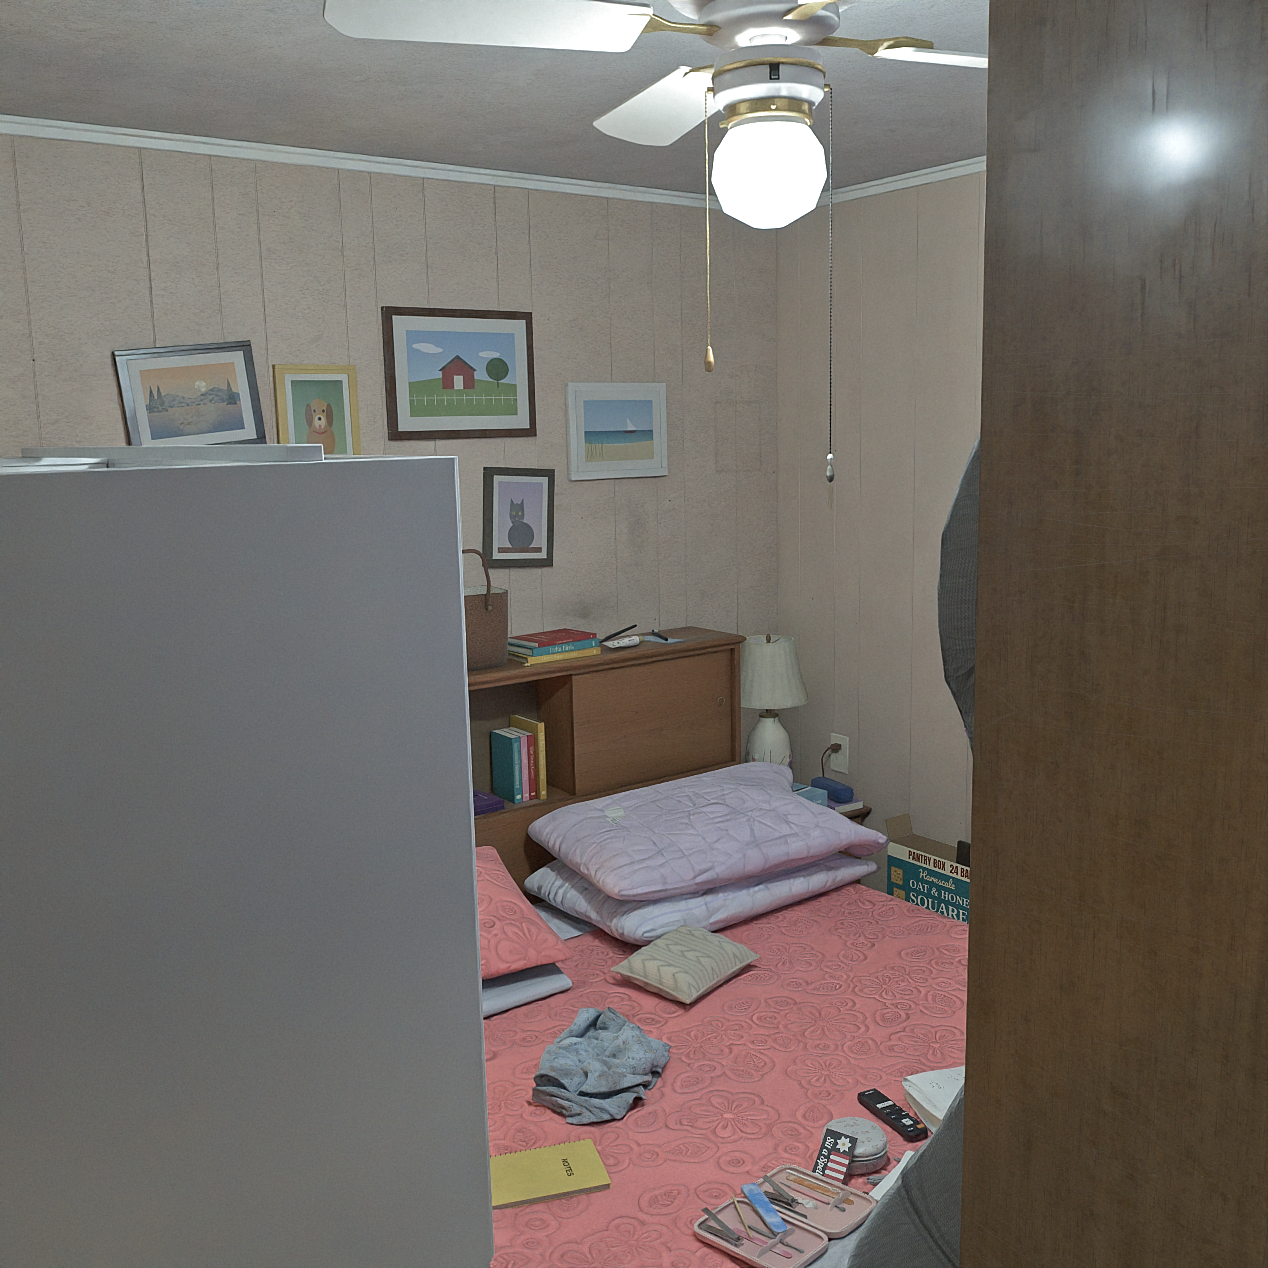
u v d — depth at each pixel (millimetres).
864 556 3580
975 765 604
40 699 1032
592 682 3244
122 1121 1115
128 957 1101
